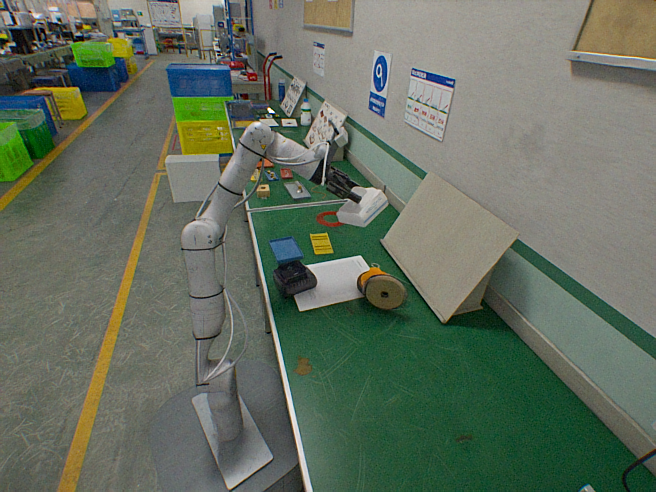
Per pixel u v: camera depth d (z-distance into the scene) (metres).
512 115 0.927
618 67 0.671
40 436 1.384
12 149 3.379
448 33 1.132
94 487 1.246
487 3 0.961
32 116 3.739
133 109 5.948
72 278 2.194
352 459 0.685
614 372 0.752
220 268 2.352
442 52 1.173
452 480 0.661
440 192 1.171
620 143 0.684
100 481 1.263
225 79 3.528
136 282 2.191
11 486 1.237
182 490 1.002
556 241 0.847
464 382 0.845
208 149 3.969
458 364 0.890
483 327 1.004
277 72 4.216
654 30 0.600
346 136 0.883
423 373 0.862
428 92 1.272
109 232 2.662
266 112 3.118
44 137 3.959
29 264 2.291
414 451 0.703
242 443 1.110
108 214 2.893
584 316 0.802
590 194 0.753
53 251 2.424
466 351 0.926
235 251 2.529
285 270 1.092
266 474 1.047
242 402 1.227
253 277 2.288
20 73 5.715
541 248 0.892
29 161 3.701
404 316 1.026
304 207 1.587
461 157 1.147
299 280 1.061
